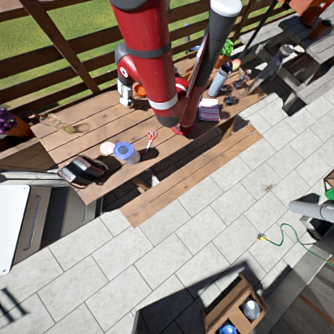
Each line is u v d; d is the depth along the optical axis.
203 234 1.411
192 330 1.204
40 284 1.150
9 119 0.800
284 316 1.153
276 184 1.657
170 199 1.036
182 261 1.326
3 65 0.767
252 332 1.179
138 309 1.192
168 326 1.190
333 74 1.631
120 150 0.610
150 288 1.241
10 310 1.088
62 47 0.773
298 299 1.201
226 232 1.445
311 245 1.527
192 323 1.217
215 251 1.385
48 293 1.142
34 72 1.612
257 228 1.496
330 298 1.096
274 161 1.732
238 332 1.117
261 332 1.147
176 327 1.195
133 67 0.485
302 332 1.025
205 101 0.914
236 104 0.955
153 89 0.312
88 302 1.161
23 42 1.691
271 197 1.606
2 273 0.484
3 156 0.909
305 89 1.509
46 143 0.730
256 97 0.994
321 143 1.898
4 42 1.658
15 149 0.929
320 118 2.010
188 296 1.262
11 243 0.508
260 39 1.617
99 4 2.005
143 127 0.823
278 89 2.045
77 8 1.934
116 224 1.332
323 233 1.496
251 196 1.578
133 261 1.275
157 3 0.174
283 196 1.629
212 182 1.560
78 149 0.743
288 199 1.628
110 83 1.706
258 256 1.427
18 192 0.551
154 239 1.342
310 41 1.237
